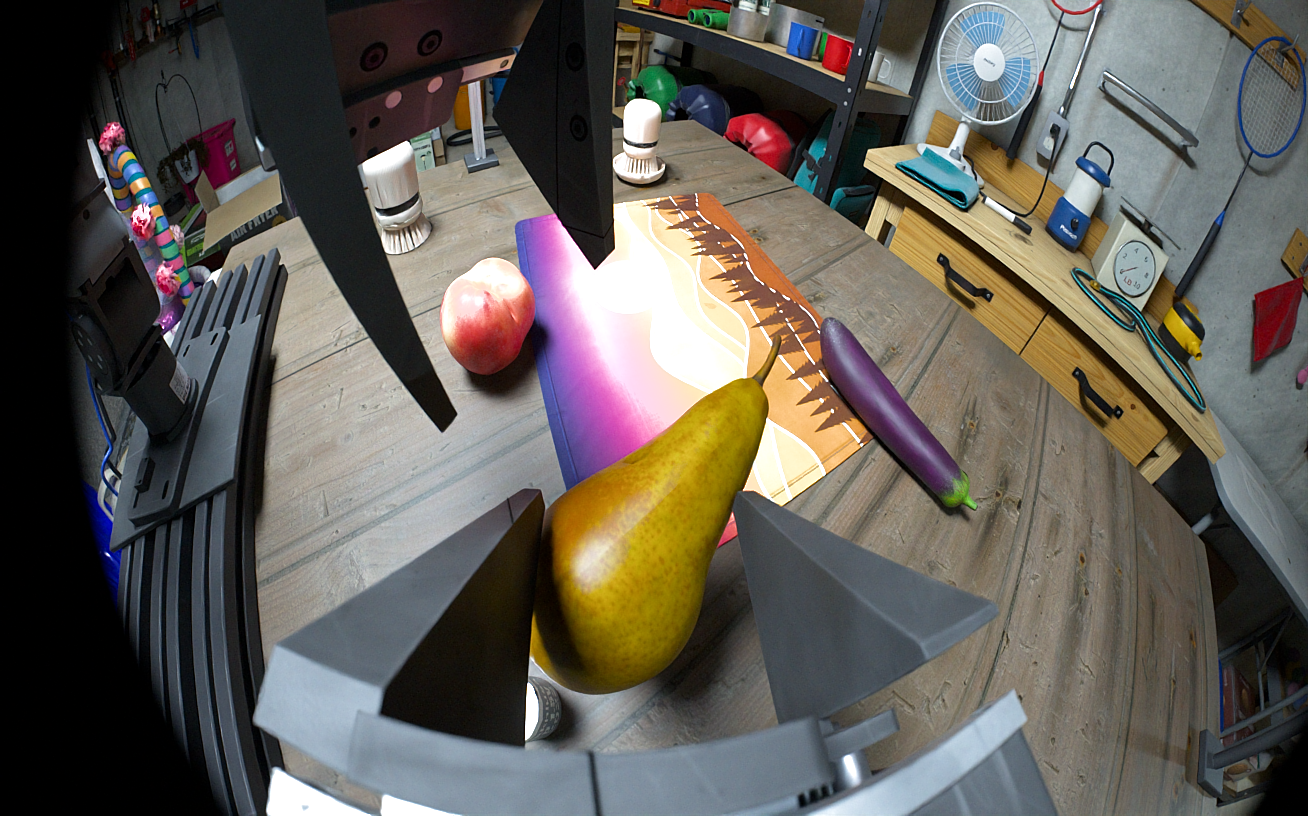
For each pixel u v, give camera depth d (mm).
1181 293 548
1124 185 657
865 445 342
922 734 164
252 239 289
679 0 1140
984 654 205
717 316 424
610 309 394
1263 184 331
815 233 627
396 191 335
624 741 147
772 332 425
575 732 142
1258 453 387
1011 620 225
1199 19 364
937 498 310
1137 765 98
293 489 155
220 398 125
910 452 309
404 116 80
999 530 290
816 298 495
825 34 953
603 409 307
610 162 127
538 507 104
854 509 292
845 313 486
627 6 1904
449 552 55
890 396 333
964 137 834
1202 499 545
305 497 158
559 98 110
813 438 335
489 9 82
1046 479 342
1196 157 477
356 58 52
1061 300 542
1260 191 342
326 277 304
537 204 512
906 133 1095
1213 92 394
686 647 196
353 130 65
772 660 86
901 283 578
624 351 358
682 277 460
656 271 457
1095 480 349
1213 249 484
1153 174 585
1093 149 700
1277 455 328
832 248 604
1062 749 135
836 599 62
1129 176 640
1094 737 134
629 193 588
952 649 209
